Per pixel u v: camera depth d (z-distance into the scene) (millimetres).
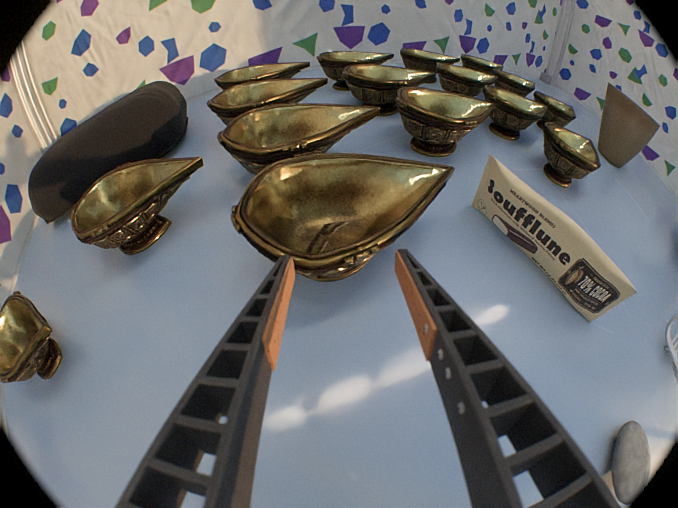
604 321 150
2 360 64
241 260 192
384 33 443
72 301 162
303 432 125
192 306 169
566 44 501
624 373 117
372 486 105
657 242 205
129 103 204
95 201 172
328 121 231
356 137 291
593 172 291
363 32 430
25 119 167
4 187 140
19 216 186
